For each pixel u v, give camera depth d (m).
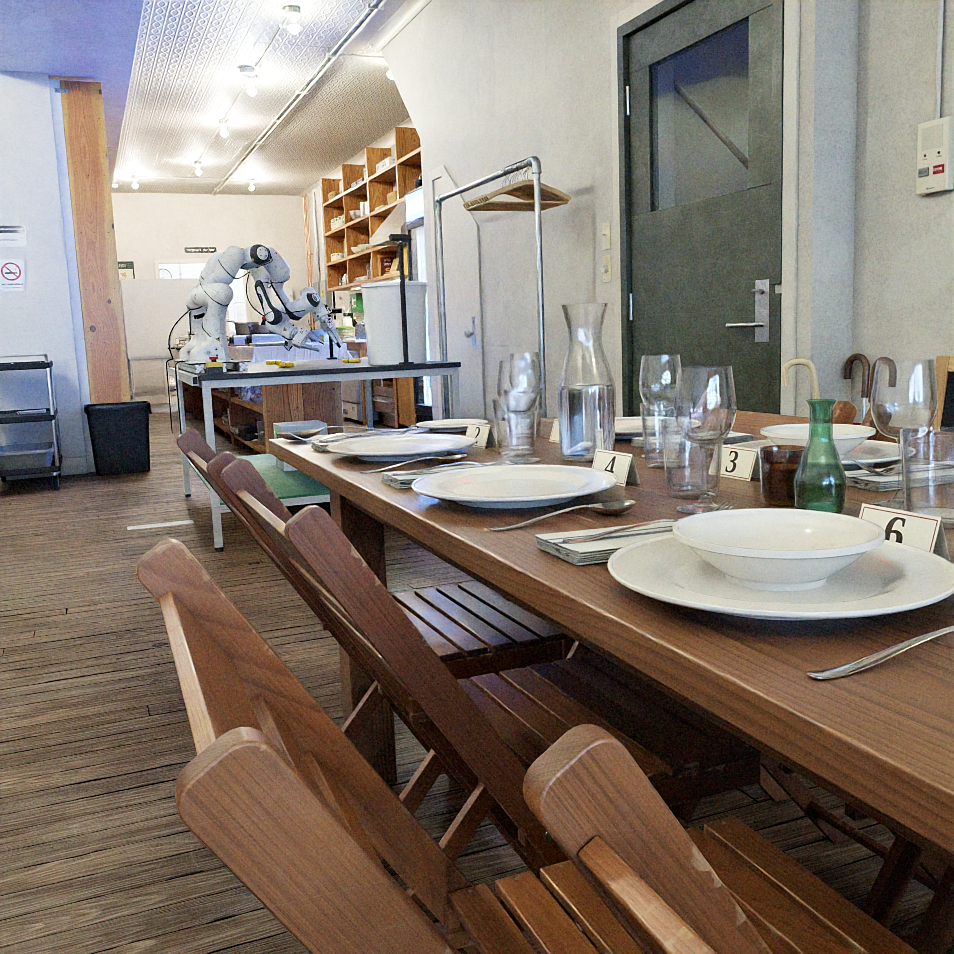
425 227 6.894
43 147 6.872
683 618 0.710
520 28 5.202
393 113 9.966
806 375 3.040
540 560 0.903
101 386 7.254
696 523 0.819
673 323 3.705
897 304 2.888
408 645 0.967
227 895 1.681
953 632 0.656
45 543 4.734
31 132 6.831
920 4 2.714
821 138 2.929
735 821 1.018
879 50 2.864
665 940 0.321
